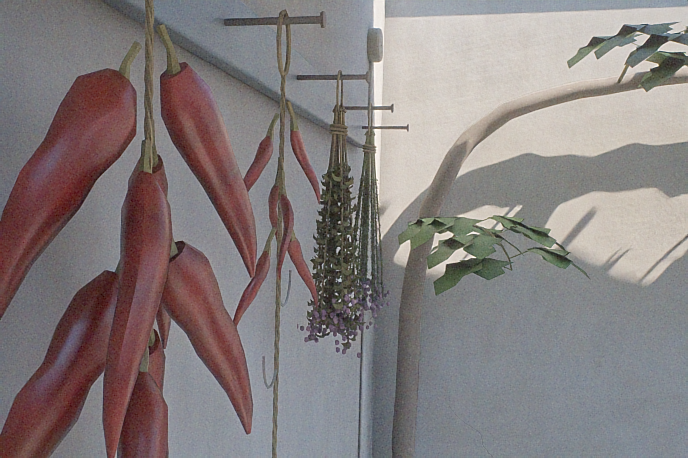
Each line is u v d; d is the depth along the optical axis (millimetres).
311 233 931
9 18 326
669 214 1444
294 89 745
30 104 342
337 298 728
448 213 1535
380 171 1563
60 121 272
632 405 1469
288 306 828
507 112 1422
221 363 359
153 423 281
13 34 329
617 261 1467
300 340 891
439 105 1532
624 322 1468
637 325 1463
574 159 1478
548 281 1496
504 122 1439
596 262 1475
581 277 1482
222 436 622
